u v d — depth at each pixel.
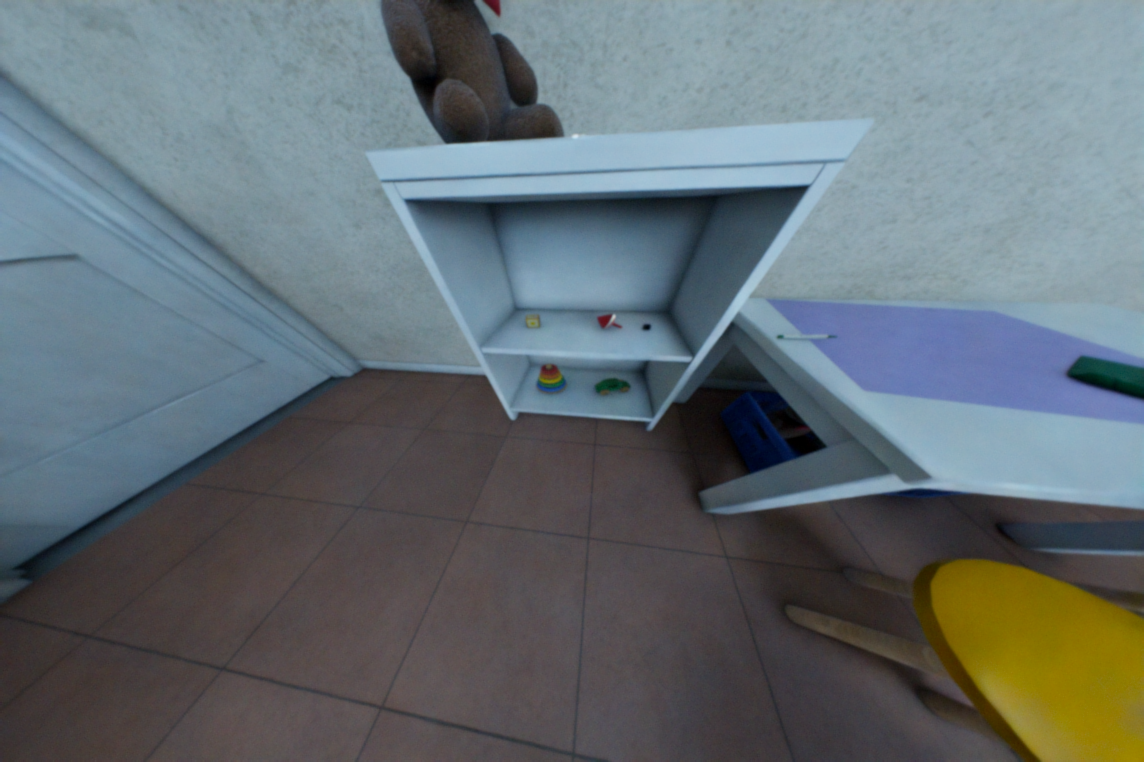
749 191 0.312
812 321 0.418
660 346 0.479
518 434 0.742
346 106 0.381
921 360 0.310
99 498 0.555
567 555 0.480
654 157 0.219
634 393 0.765
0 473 0.463
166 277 0.609
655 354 0.454
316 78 0.360
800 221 0.248
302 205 0.518
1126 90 0.292
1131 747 0.177
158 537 0.524
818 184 0.222
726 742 0.310
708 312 0.405
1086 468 0.183
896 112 0.326
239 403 0.761
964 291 0.512
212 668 0.370
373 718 0.330
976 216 0.407
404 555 0.487
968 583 0.254
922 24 0.272
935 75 0.299
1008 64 0.287
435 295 0.687
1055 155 0.341
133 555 0.497
